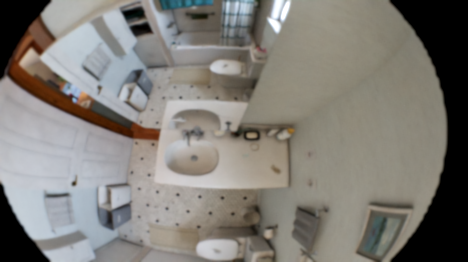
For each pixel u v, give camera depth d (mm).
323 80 384
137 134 1902
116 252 888
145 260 945
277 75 402
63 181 646
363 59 227
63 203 627
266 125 924
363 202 271
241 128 998
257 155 944
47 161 513
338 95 458
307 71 356
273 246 834
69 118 760
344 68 296
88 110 1019
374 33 121
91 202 1077
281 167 912
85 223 840
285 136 863
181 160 1062
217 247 1014
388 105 222
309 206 594
